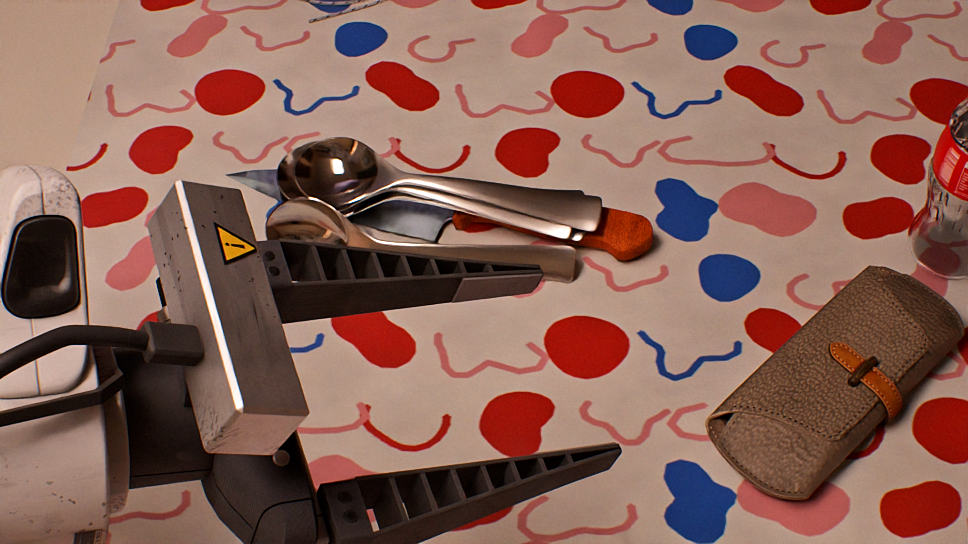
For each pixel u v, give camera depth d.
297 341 0.816
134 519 0.748
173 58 0.966
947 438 0.757
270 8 0.992
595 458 0.503
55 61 0.972
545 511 0.742
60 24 0.996
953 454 0.750
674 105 0.918
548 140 0.903
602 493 0.747
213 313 0.413
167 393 0.447
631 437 0.767
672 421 0.772
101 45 0.979
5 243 0.408
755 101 0.917
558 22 0.970
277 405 0.403
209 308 0.414
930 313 0.782
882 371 0.754
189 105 0.937
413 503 0.480
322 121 0.922
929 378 0.781
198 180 0.895
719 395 0.781
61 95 0.950
